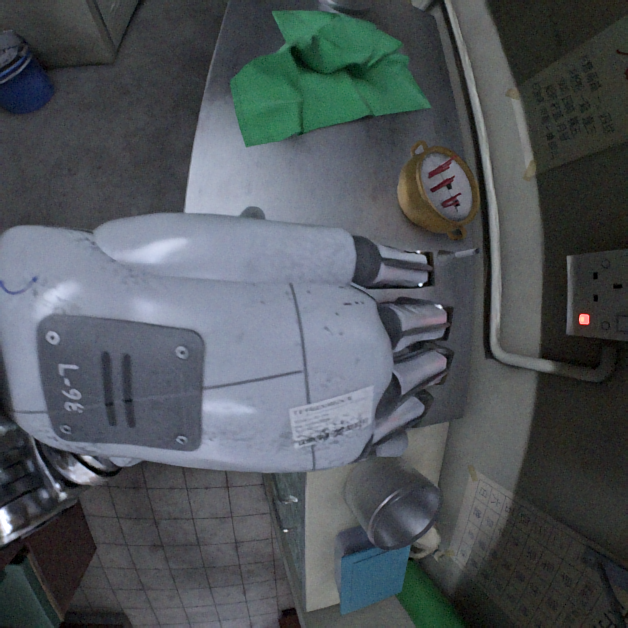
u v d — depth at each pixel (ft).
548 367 0.812
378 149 1.071
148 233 0.184
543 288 0.895
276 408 0.212
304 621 1.157
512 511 0.891
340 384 0.228
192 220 0.201
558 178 0.775
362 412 0.247
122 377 0.164
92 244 0.168
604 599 0.422
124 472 3.090
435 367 0.377
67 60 2.331
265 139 0.918
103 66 2.651
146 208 3.128
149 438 0.184
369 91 1.035
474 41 0.997
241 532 3.659
